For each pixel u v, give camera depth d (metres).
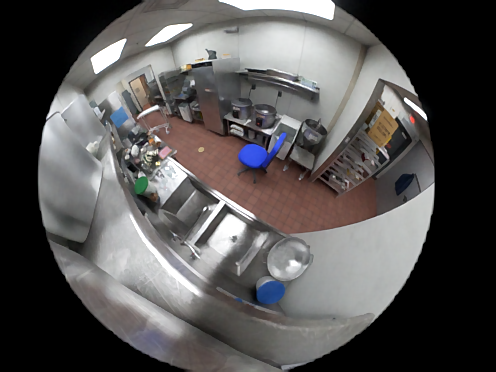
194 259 0.649
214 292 0.084
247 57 1.349
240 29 0.802
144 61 1.206
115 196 0.122
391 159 1.065
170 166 1.192
